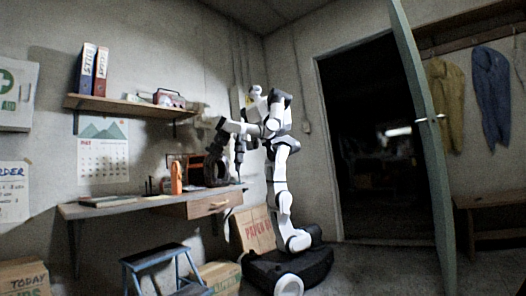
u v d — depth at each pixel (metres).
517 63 1.191
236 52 2.396
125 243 1.165
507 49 1.265
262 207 2.100
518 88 1.217
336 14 2.244
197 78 1.884
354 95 6.490
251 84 2.426
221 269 1.392
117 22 1.384
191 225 1.546
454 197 1.410
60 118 1.033
